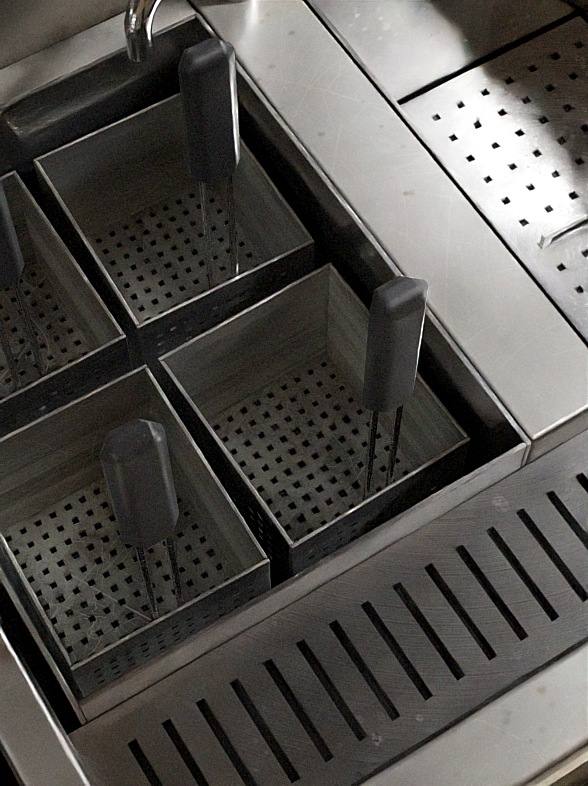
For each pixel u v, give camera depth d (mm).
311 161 1041
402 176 1035
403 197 1027
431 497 924
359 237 1024
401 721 892
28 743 854
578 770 1533
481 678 904
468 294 991
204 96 865
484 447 1008
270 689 902
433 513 942
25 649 1190
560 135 1327
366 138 1050
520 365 966
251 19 1100
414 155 1043
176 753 884
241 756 883
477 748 852
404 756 855
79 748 885
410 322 785
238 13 1103
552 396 956
